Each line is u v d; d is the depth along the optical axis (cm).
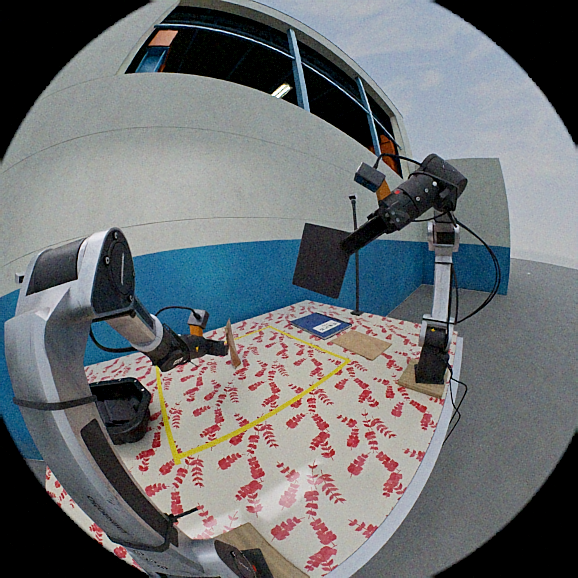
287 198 127.9
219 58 153.8
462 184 18.0
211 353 40.5
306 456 27.8
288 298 139.6
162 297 83.4
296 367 59.7
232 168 97.8
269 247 123.6
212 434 32.8
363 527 11.1
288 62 194.5
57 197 33.2
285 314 112.0
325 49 134.8
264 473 24.1
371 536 9.0
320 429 34.5
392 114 304.3
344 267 28.3
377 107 330.2
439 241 39.3
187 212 86.2
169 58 106.4
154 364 25.2
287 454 28.6
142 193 68.0
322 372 55.7
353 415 37.1
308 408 41.4
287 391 48.4
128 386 36.7
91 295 5.9
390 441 27.5
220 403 43.5
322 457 27.2
